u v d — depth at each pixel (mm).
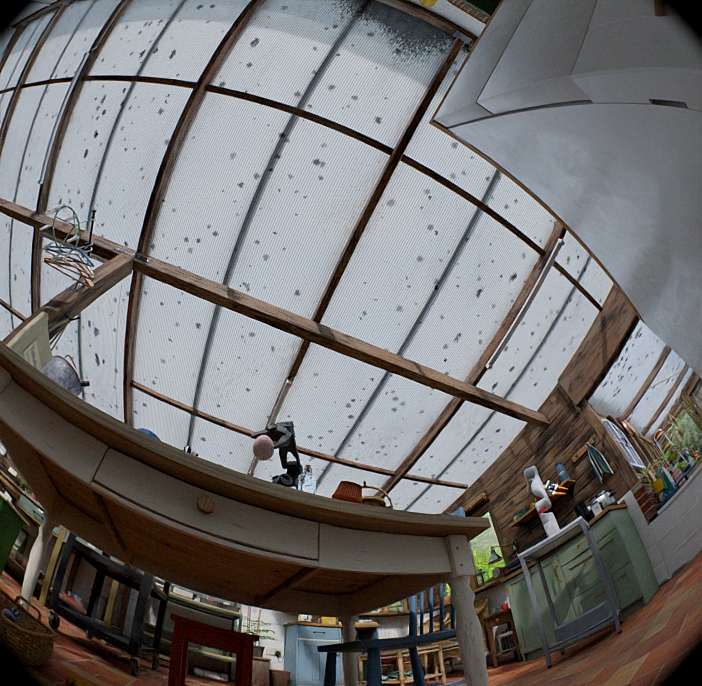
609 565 1044
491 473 3141
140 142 1528
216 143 1638
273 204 1877
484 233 2039
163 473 533
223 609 1695
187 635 504
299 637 1795
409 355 2453
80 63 886
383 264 2114
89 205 1660
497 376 2621
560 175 212
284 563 561
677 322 241
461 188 1843
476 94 187
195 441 2758
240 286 2112
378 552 614
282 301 2187
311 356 2400
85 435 479
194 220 1865
